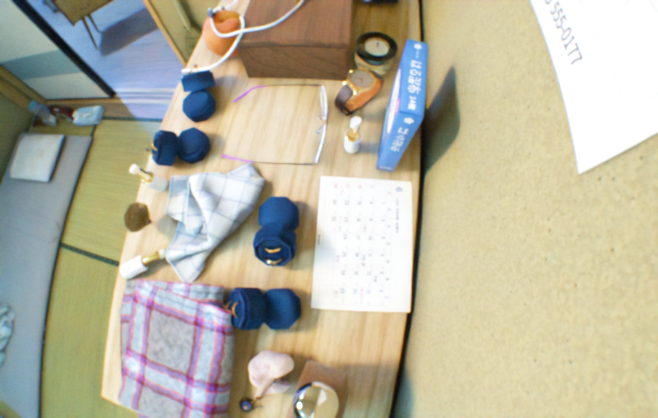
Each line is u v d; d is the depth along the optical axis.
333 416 0.214
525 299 0.141
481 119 0.235
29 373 1.033
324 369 0.269
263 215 0.361
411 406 0.276
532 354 0.122
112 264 1.279
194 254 0.371
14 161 1.301
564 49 0.118
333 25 0.371
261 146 0.417
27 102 1.500
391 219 0.381
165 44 1.678
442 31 0.369
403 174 0.400
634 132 0.076
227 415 0.299
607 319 0.080
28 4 0.781
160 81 1.584
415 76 0.272
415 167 0.403
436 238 0.321
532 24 0.150
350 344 0.341
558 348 0.104
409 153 0.409
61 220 1.302
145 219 0.374
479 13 0.239
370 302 0.353
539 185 0.145
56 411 1.037
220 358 0.308
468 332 0.201
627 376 0.062
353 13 0.493
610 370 0.071
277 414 0.316
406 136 0.300
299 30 0.370
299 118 0.428
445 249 0.287
